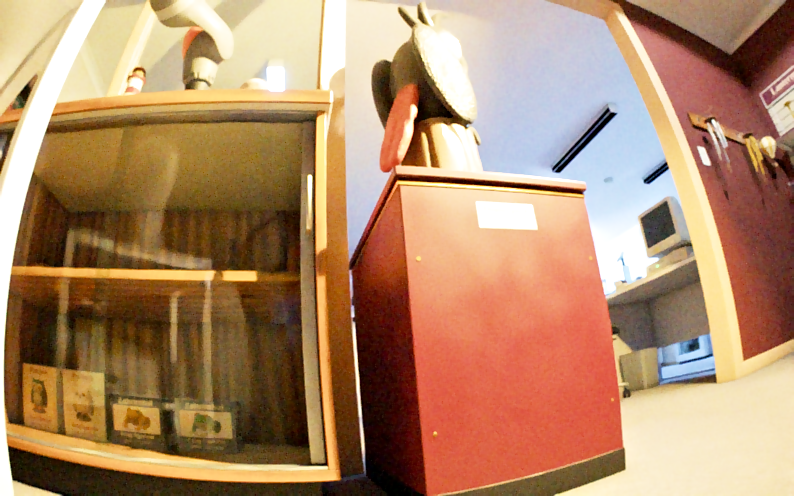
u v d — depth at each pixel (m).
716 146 1.982
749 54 2.618
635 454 0.785
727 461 0.495
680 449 0.696
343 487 0.897
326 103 0.826
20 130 0.232
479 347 0.690
